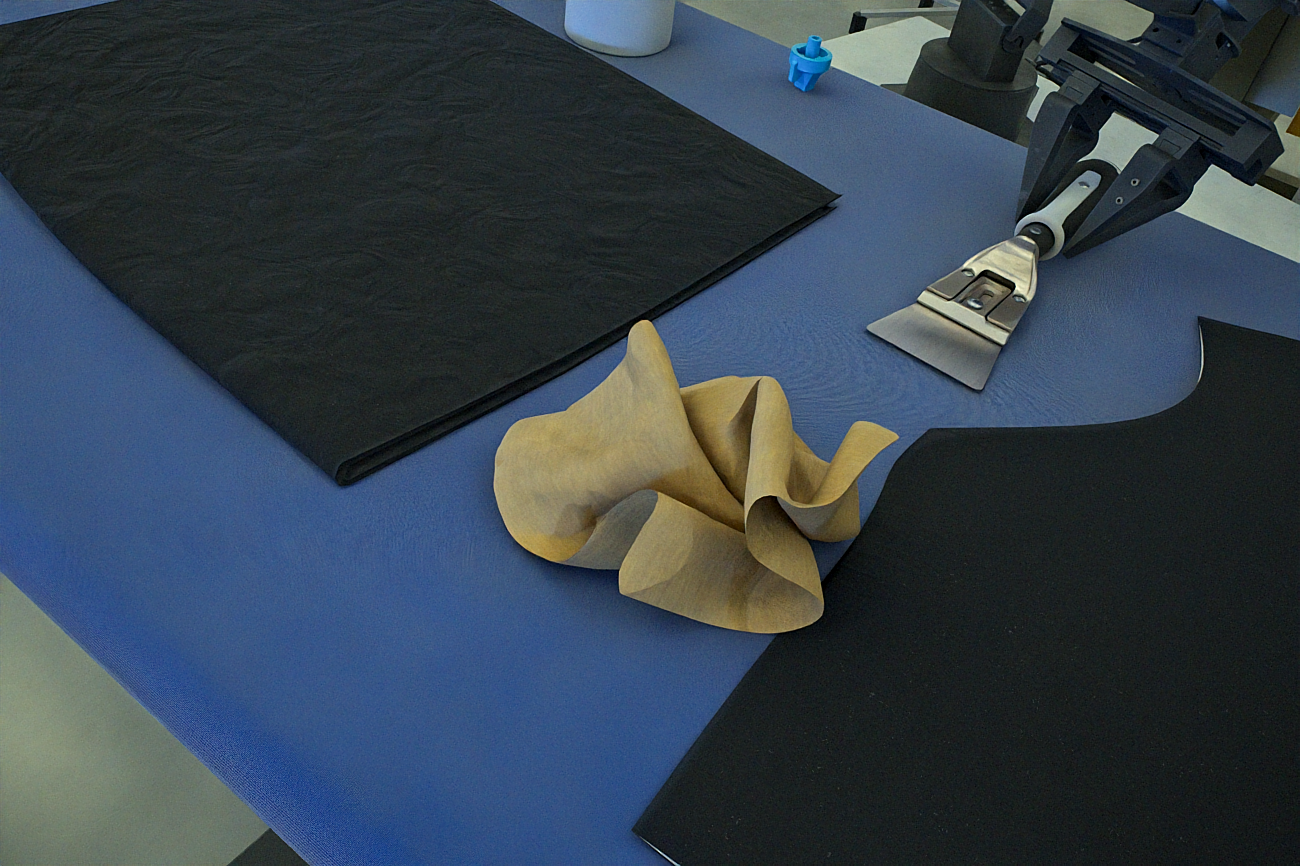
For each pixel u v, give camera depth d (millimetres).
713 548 426
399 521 459
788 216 666
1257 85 1939
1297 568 503
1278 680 452
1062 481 526
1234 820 400
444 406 502
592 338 556
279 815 372
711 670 424
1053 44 675
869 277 644
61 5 767
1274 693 446
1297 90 1905
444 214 616
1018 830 386
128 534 436
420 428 491
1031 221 659
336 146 656
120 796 1268
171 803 1270
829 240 669
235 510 452
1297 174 2931
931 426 550
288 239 578
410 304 552
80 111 646
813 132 773
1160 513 518
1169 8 553
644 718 404
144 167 612
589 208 642
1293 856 392
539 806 373
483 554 452
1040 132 665
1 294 532
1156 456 549
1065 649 449
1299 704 444
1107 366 609
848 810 383
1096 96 657
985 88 1080
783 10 3318
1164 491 530
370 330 531
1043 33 3458
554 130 703
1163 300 668
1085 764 409
